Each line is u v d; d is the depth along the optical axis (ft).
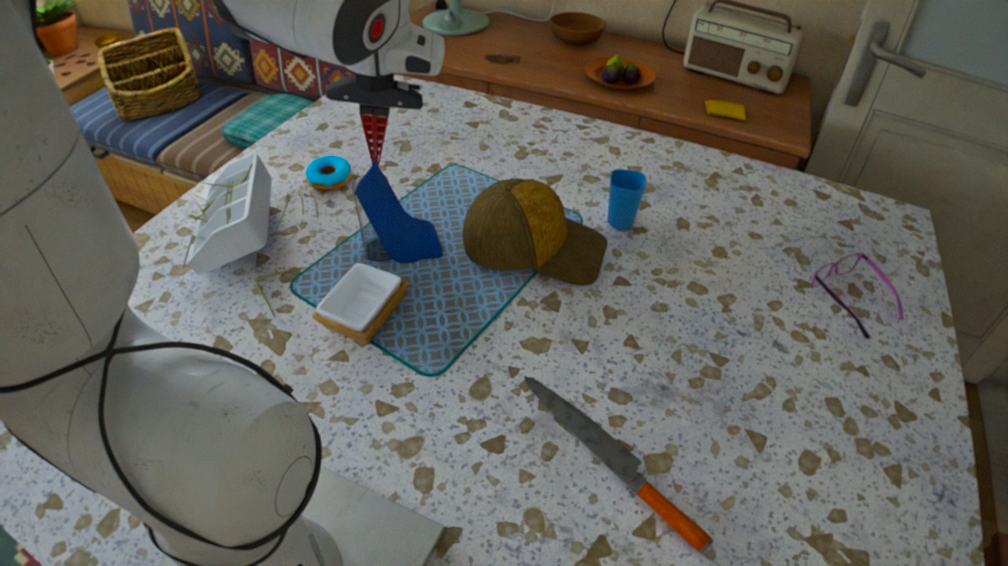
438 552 2.031
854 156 4.801
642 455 2.353
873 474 2.280
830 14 4.738
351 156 3.948
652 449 2.374
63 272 0.704
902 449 2.367
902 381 2.649
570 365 2.690
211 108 7.109
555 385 2.604
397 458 2.307
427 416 2.461
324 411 2.454
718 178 3.897
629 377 2.648
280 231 3.334
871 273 3.233
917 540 2.052
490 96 4.666
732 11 4.765
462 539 2.072
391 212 2.927
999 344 5.345
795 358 2.751
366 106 2.433
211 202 3.157
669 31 5.462
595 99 4.598
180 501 0.894
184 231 3.311
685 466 2.317
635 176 3.347
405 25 2.103
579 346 2.776
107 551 1.916
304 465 1.042
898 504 2.173
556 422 2.461
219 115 6.934
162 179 6.641
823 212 3.662
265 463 0.951
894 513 2.144
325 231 3.346
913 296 3.099
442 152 4.011
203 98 7.248
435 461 2.305
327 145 4.050
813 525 2.120
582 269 3.101
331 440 2.352
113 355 0.951
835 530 2.102
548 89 4.709
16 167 0.601
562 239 3.110
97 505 2.046
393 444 2.354
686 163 4.020
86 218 0.732
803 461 2.333
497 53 5.178
